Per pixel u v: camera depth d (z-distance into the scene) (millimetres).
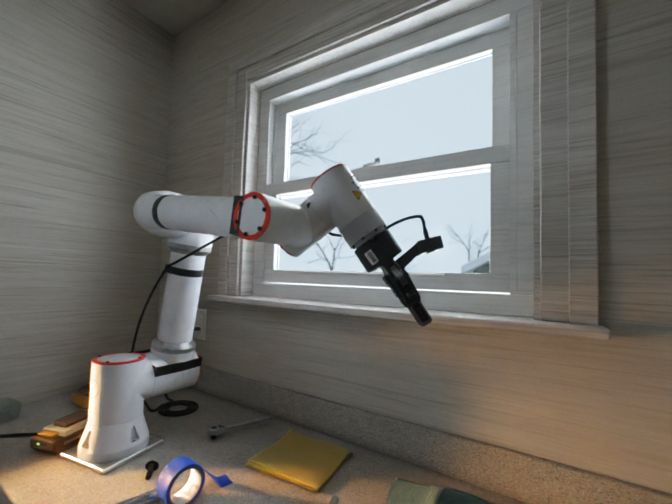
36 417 966
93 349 1242
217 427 884
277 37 1148
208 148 1323
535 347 680
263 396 1056
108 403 756
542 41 698
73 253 1191
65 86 1173
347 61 1047
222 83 1301
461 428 748
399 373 836
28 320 1085
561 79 675
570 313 637
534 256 691
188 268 880
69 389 1178
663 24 604
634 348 598
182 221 662
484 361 731
